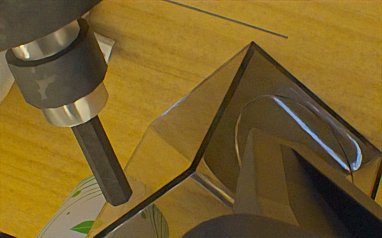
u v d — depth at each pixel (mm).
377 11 351
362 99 381
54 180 481
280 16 368
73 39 169
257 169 144
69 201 455
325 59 374
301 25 367
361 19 356
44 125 456
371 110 384
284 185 142
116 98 427
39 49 166
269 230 85
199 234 86
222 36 384
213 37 386
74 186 479
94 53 171
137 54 406
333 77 379
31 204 501
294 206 149
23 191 496
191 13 381
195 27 386
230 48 387
